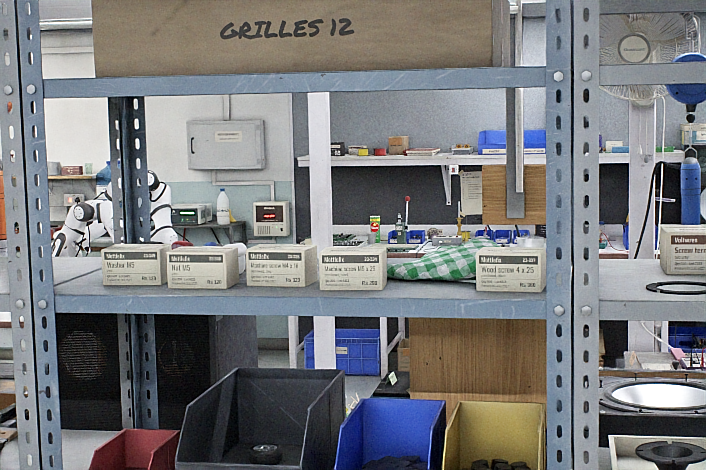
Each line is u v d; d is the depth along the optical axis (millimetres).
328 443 2095
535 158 7870
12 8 1877
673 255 1976
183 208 8404
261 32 1826
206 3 1838
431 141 8363
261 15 1823
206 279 1938
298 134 8537
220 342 2531
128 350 2345
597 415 1778
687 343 7905
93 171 8865
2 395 2984
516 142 2683
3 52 1888
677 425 2448
